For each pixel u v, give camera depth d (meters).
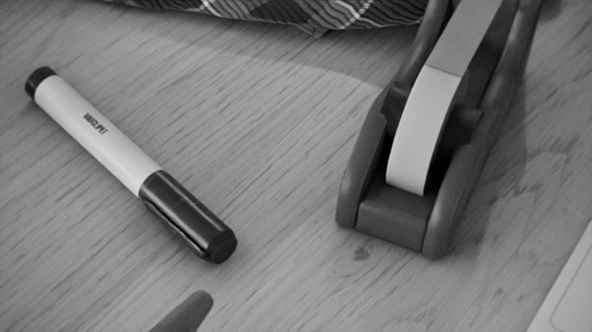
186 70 0.717
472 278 0.646
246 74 0.718
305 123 0.700
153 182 0.646
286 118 0.701
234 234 0.636
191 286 0.632
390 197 0.647
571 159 0.698
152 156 0.679
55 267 0.633
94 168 0.671
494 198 0.678
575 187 0.686
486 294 0.641
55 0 0.744
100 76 0.710
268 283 0.636
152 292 0.628
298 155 0.686
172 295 0.628
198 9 0.735
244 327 0.620
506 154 0.696
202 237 0.630
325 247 0.651
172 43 0.729
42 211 0.652
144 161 0.654
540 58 0.742
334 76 0.722
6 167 0.668
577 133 0.709
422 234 0.641
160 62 0.719
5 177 0.664
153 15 0.741
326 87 0.717
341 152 0.689
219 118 0.698
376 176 0.654
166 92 0.706
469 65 0.705
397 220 0.641
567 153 0.700
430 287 0.641
